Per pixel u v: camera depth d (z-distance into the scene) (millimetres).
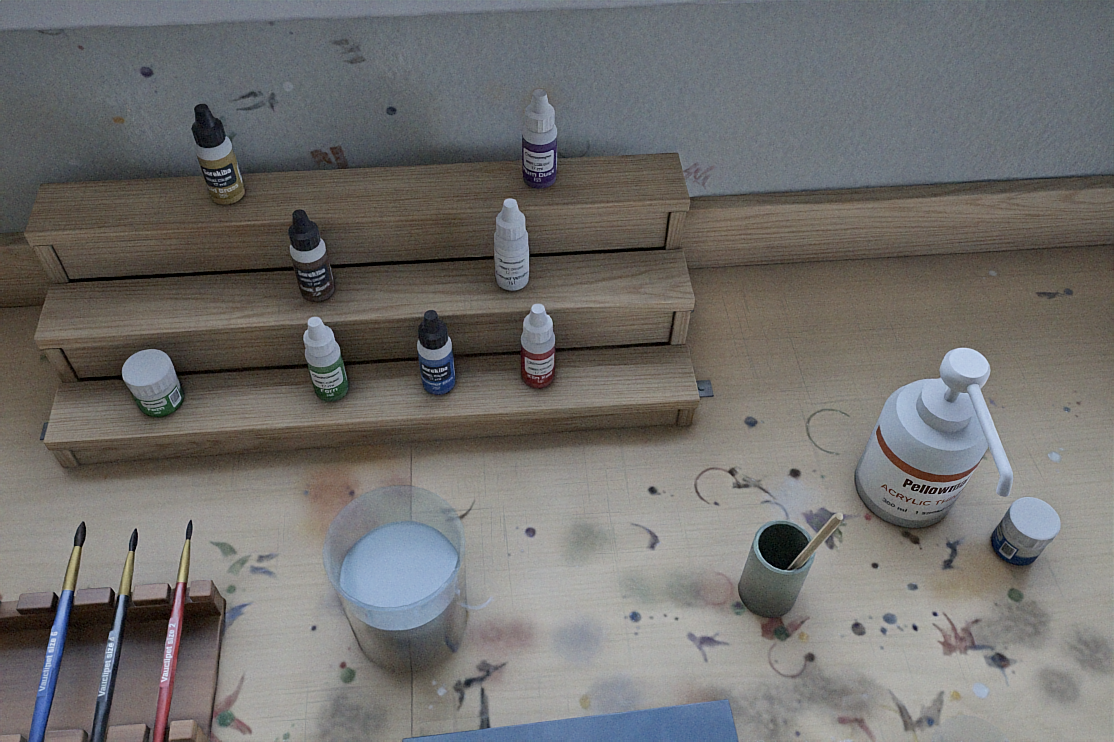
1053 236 908
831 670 672
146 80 722
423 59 729
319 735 641
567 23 717
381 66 731
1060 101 813
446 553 647
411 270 775
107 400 757
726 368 829
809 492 757
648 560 720
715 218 852
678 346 798
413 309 751
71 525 731
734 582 711
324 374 731
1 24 636
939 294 884
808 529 738
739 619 694
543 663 672
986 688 666
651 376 779
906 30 748
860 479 746
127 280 765
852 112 803
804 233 876
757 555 651
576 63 744
